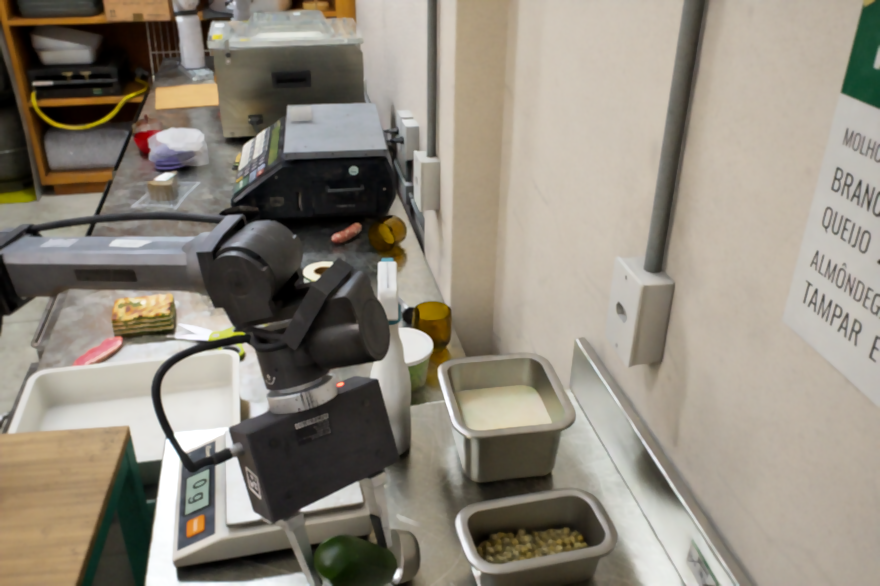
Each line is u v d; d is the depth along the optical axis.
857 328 0.630
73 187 4.118
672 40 0.881
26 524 0.950
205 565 0.930
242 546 0.923
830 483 0.683
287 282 0.709
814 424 0.697
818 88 0.652
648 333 0.952
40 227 0.758
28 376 1.626
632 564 0.938
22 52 3.850
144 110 3.051
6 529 0.942
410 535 0.899
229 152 2.647
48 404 1.440
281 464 0.685
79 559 0.904
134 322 1.647
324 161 2.048
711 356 0.860
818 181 0.660
